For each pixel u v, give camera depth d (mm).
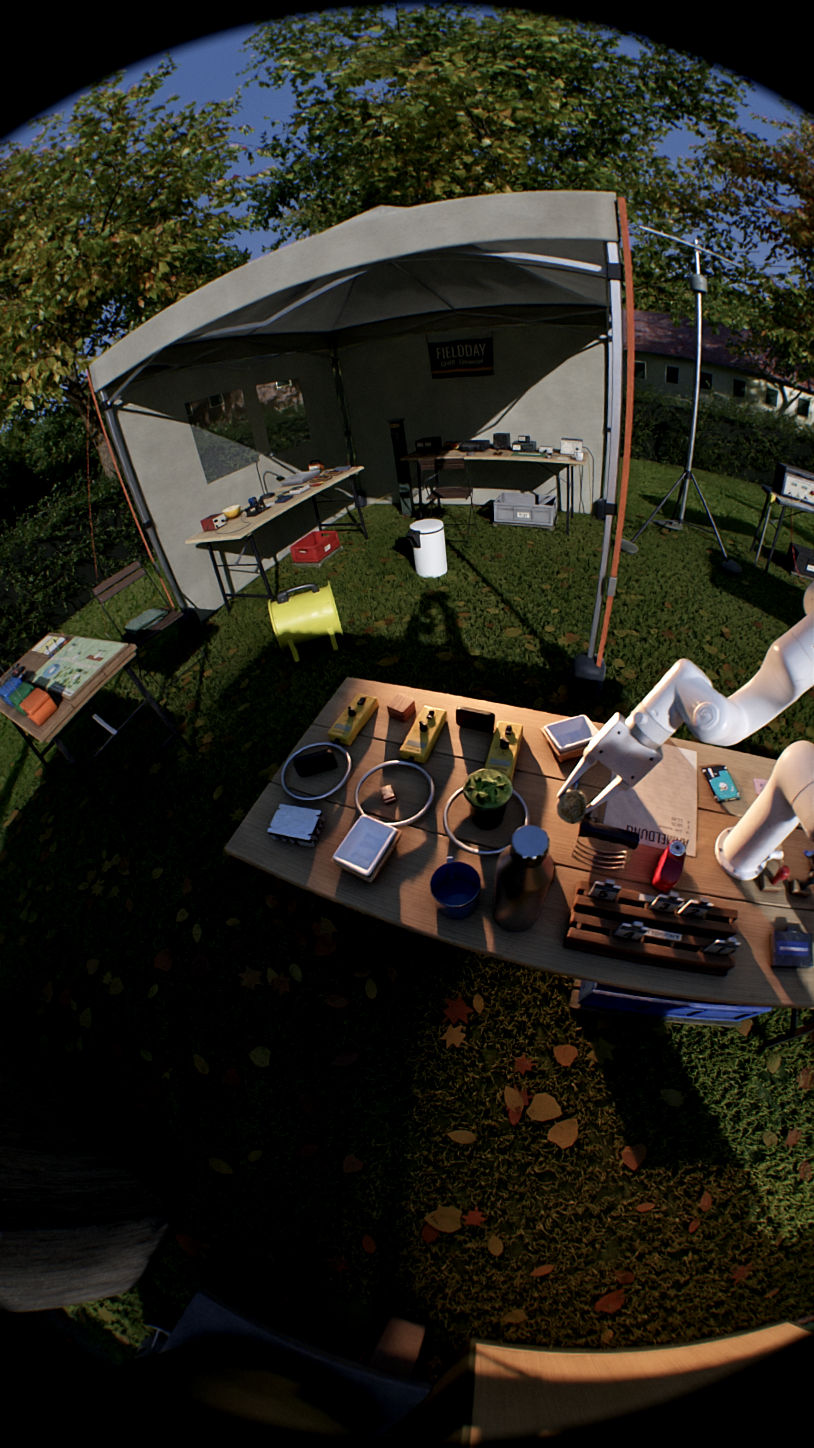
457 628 2747
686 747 933
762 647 2311
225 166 3468
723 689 2064
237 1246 569
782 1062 817
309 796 961
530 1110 924
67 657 1676
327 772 1007
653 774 892
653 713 616
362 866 799
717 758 896
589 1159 783
